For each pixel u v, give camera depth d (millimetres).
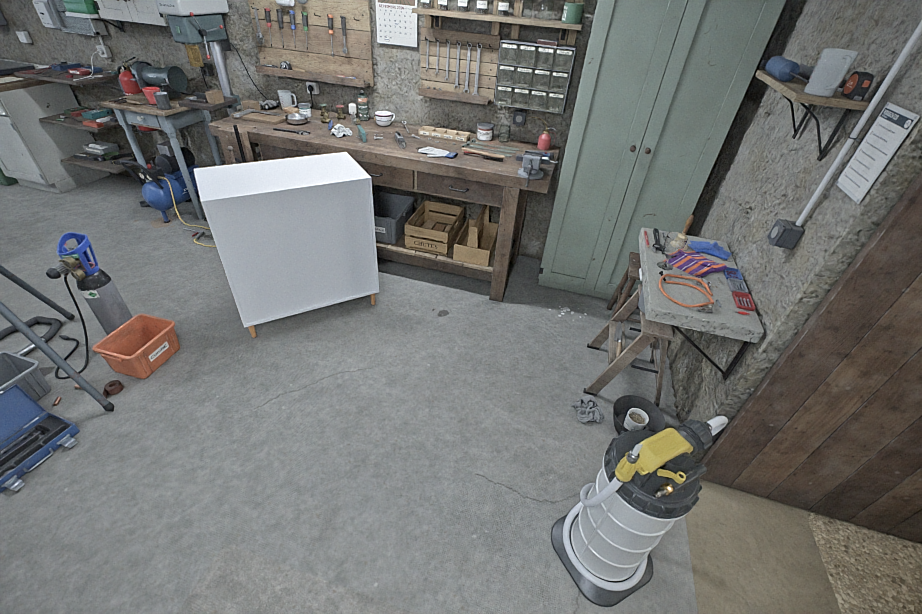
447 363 2407
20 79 3329
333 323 2609
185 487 1757
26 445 1835
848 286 1252
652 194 2447
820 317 1330
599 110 2268
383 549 1620
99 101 3633
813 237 1378
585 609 1509
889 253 1170
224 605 1449
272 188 2049
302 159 2368
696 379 2073
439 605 1490
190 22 2625
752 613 1531
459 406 2175
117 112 3081
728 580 1612
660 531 1305
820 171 1419
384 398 2184
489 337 2601
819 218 1373
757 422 1642
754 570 1646
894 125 1124
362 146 2557
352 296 2627
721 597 1565
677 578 1607
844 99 1254
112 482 1754
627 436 1352
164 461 1840
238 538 1618
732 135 2349
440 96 2692
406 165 2483
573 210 2633
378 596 1499
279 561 1565
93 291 2089
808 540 1751
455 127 2926
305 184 2110
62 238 2001
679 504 1196
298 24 2759
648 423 2146
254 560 1563
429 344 2518
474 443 2010
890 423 1476
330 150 2563
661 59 2057
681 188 2384
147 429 1956
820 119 1515
